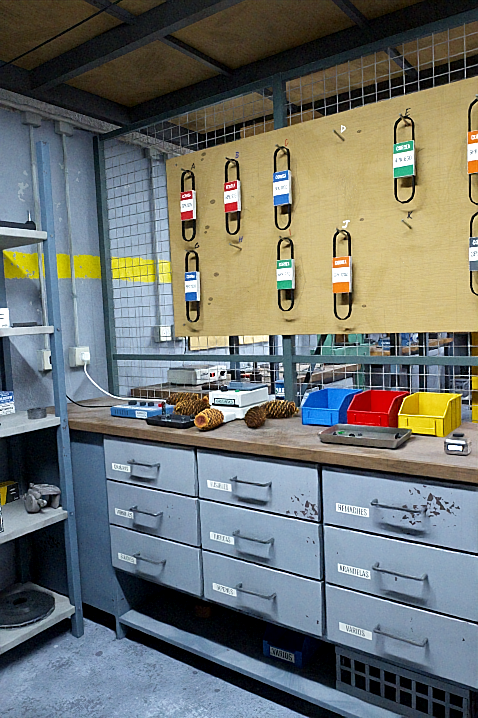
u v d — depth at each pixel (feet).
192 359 8.343
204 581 6.192
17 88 7.863
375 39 7.009
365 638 5.076
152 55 7.745
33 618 6.922
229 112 10.095
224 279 7.720
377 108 6.234
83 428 7.109
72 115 8.837
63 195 8.724
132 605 7.450
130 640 7.271
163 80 8.589
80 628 7.394
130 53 7.654
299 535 5.393
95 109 9.007
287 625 5.585
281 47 7.683
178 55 7.783
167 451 6.334
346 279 6.449
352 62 8.249
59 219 8.670
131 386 9.235
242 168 7.371
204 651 6.423
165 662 6.771
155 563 6.449
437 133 5.883
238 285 7.591
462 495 4.442
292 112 9.992
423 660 4.766
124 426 6.661
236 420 6.699
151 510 6.585
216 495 5.966
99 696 6.199
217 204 7.668
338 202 6.620
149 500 6.588
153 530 6.598
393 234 6.268
